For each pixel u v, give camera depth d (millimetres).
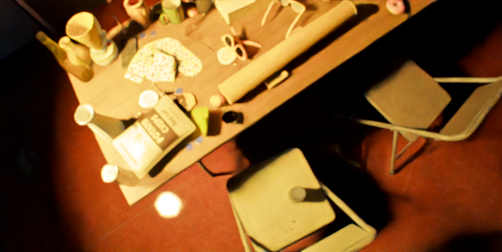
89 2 2016
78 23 944
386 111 1307
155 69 1066
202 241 1559
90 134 1785
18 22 1869
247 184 1217
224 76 1056
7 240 1567
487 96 1012
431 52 1917
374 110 1783
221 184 1662
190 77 1059
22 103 1882
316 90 1838
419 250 1496
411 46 1935
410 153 1684
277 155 1255
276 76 1029
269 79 1025
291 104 1811
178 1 1090
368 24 1119
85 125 1807
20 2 1706
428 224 1541
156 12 1157
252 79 966
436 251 1488
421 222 1547
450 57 1901
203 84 1048
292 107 1804
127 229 1586
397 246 1511
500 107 1764
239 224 1213
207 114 964
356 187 1631
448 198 1584
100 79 1072
